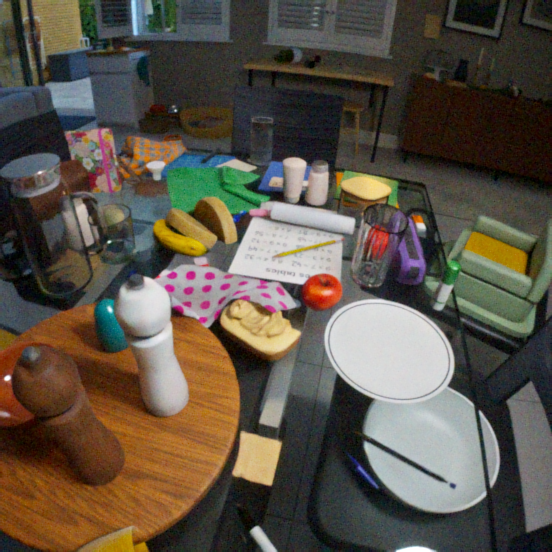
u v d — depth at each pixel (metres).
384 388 0.480
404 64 3.169
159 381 0.363
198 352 0.478
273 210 0.801
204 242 0.716
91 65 3.370
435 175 3.171
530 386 1.364
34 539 0.270
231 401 0.422
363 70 3.175
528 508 0.959
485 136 2.962
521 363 0.737
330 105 1.431
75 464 0.297
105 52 3.243
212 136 3.511
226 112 3.762
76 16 6.419
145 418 0.393
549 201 2.994
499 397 0.778
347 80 3.385
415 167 3.285
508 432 0.723
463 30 2.828
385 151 3.577
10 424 0.316
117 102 3.571
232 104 3.784
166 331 0.339
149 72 3.673
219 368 0.460
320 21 3.112
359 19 3.025
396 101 3.393
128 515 0.305
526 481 1.036
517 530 0.548
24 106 2.057
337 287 0.585
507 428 0.732
